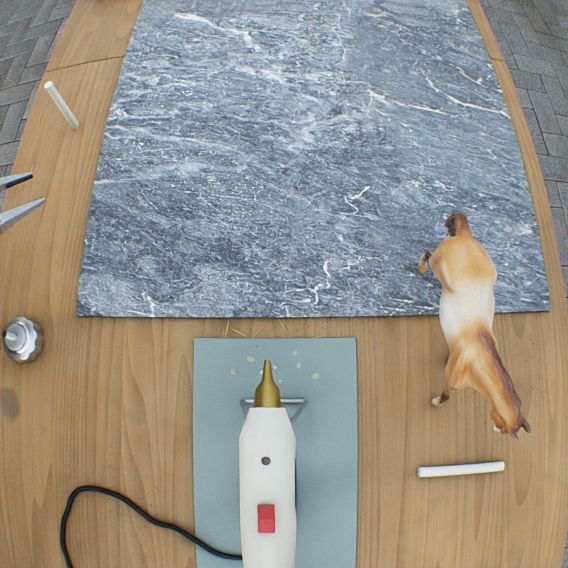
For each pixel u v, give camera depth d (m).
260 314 0.477
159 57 0.579
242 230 0.502
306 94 0.552
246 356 0.467
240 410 0.452
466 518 0.416
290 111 0.545
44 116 0.564
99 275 0.492
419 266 0.480
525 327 0.471
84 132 0.552
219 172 0.523
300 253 0.494
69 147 0.546
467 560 0.401
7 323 0.482
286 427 0.315
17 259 0.505
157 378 0.465
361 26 0.589
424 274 0.486
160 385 0.463
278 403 0.325
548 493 0.416
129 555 0.410
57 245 0.508
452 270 0.361
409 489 0.428
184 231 0.504
